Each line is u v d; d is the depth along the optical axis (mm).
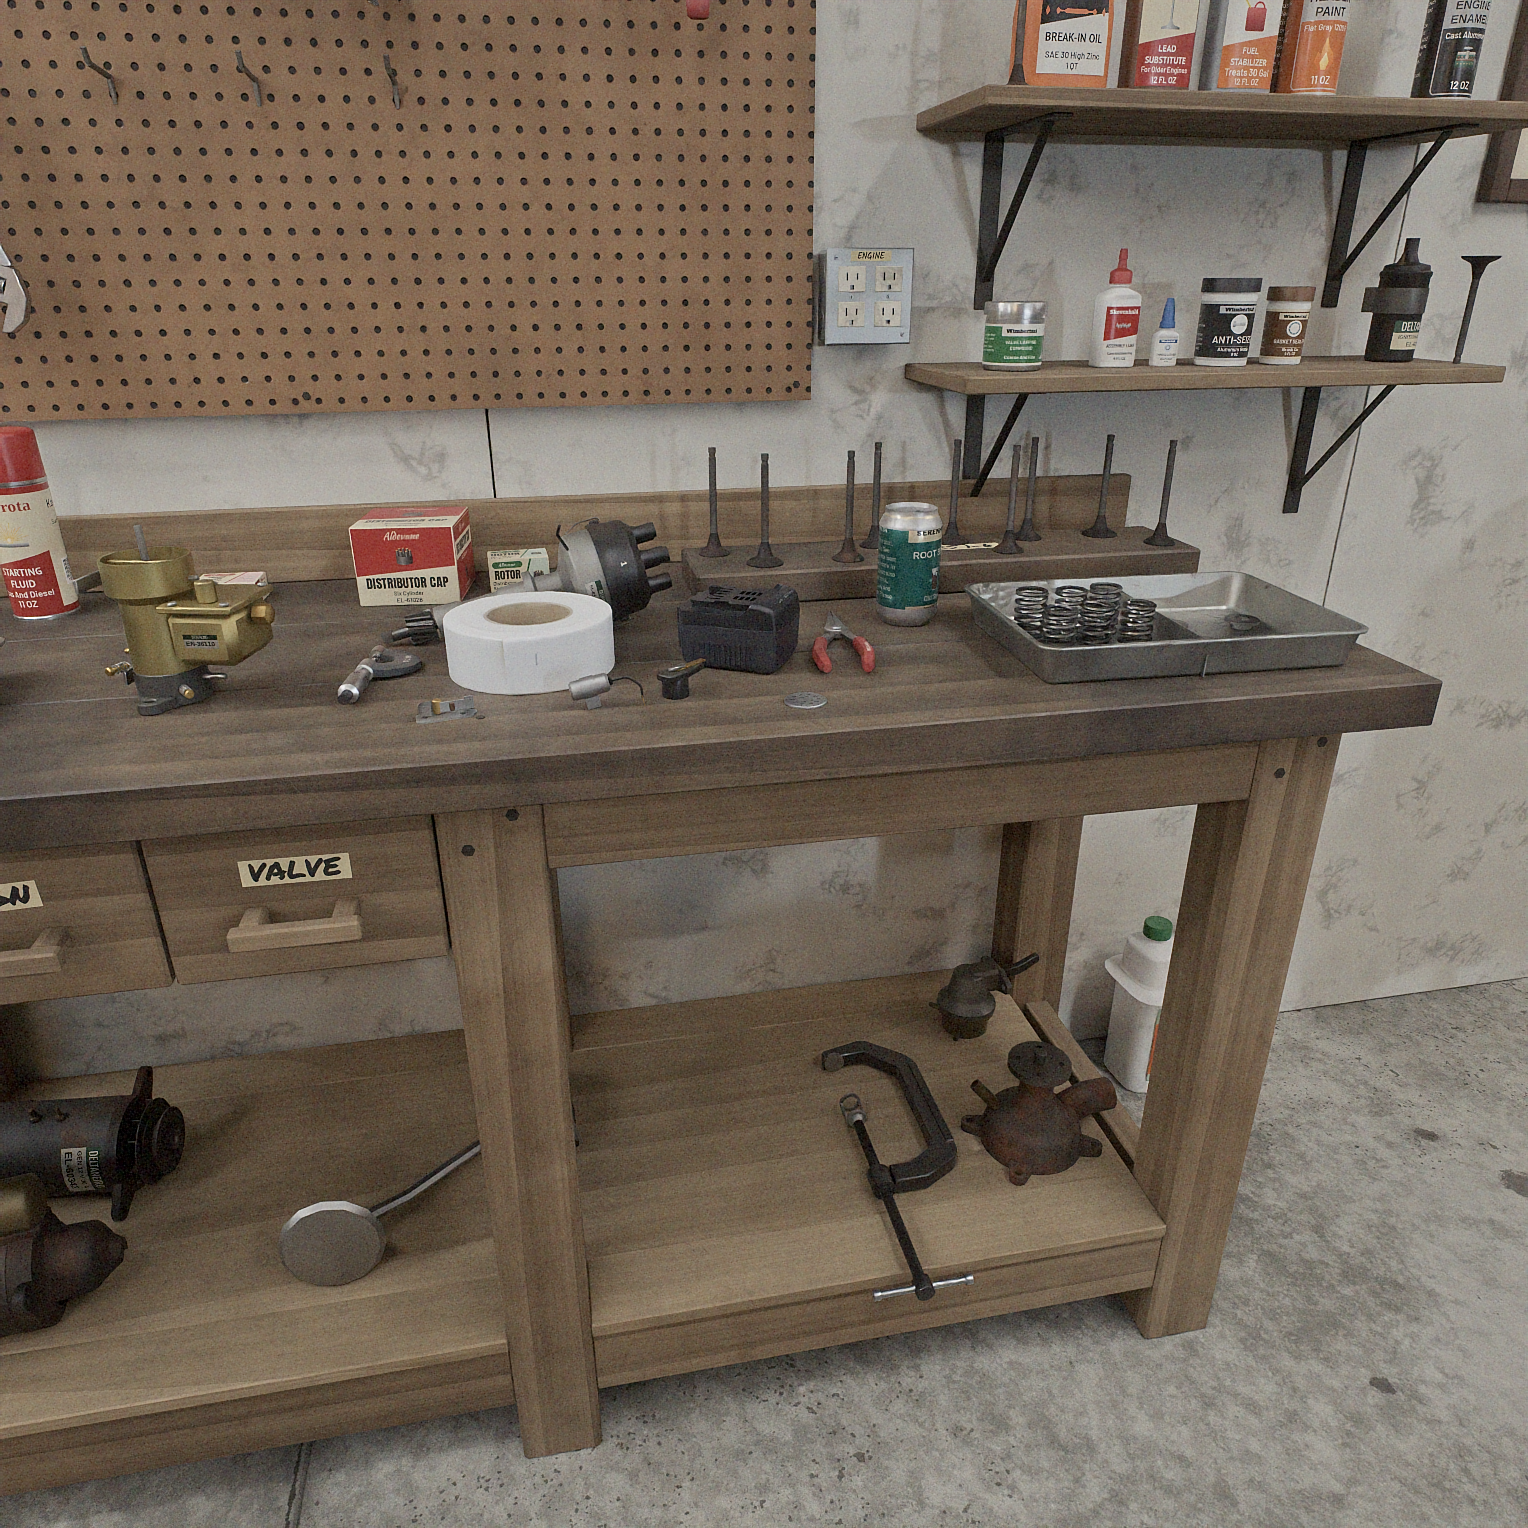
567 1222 1123
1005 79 1298
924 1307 1289
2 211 1138
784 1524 1189
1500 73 1410
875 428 1433
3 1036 1531
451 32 1153
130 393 1227
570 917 1634
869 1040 1631
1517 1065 1873
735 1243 1290
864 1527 1186
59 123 1118
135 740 890
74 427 1251
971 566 1279
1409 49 1375
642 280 1285
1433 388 1568
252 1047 1615
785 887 1688
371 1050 1614
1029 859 1636
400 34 1145
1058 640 1059
